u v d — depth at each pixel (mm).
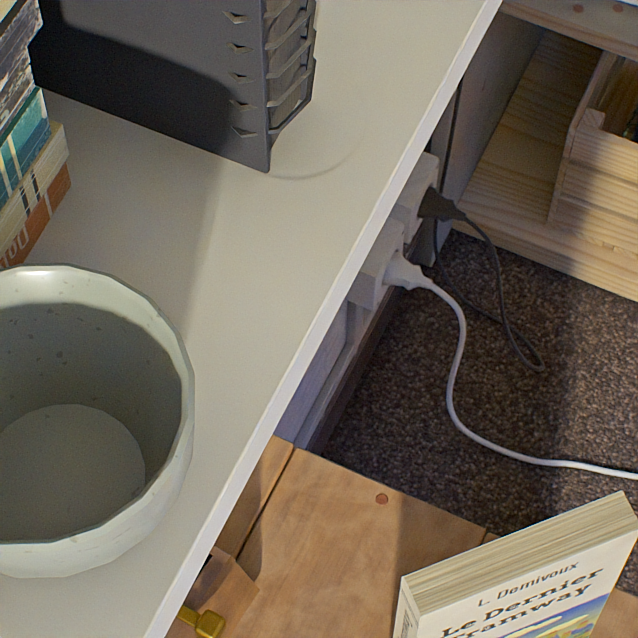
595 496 1783
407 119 475
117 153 469
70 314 405
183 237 456
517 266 1922
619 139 1719
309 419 1705
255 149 457
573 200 1839
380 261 1558
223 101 443
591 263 1878
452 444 1812
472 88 1709
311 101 478
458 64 492
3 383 414
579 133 1729
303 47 429
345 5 495
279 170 466
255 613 973
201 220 458
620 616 973
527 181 1932
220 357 438
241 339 440
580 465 1794
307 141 471
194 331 441
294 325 442
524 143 1958
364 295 1587
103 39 443
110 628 402
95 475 415
